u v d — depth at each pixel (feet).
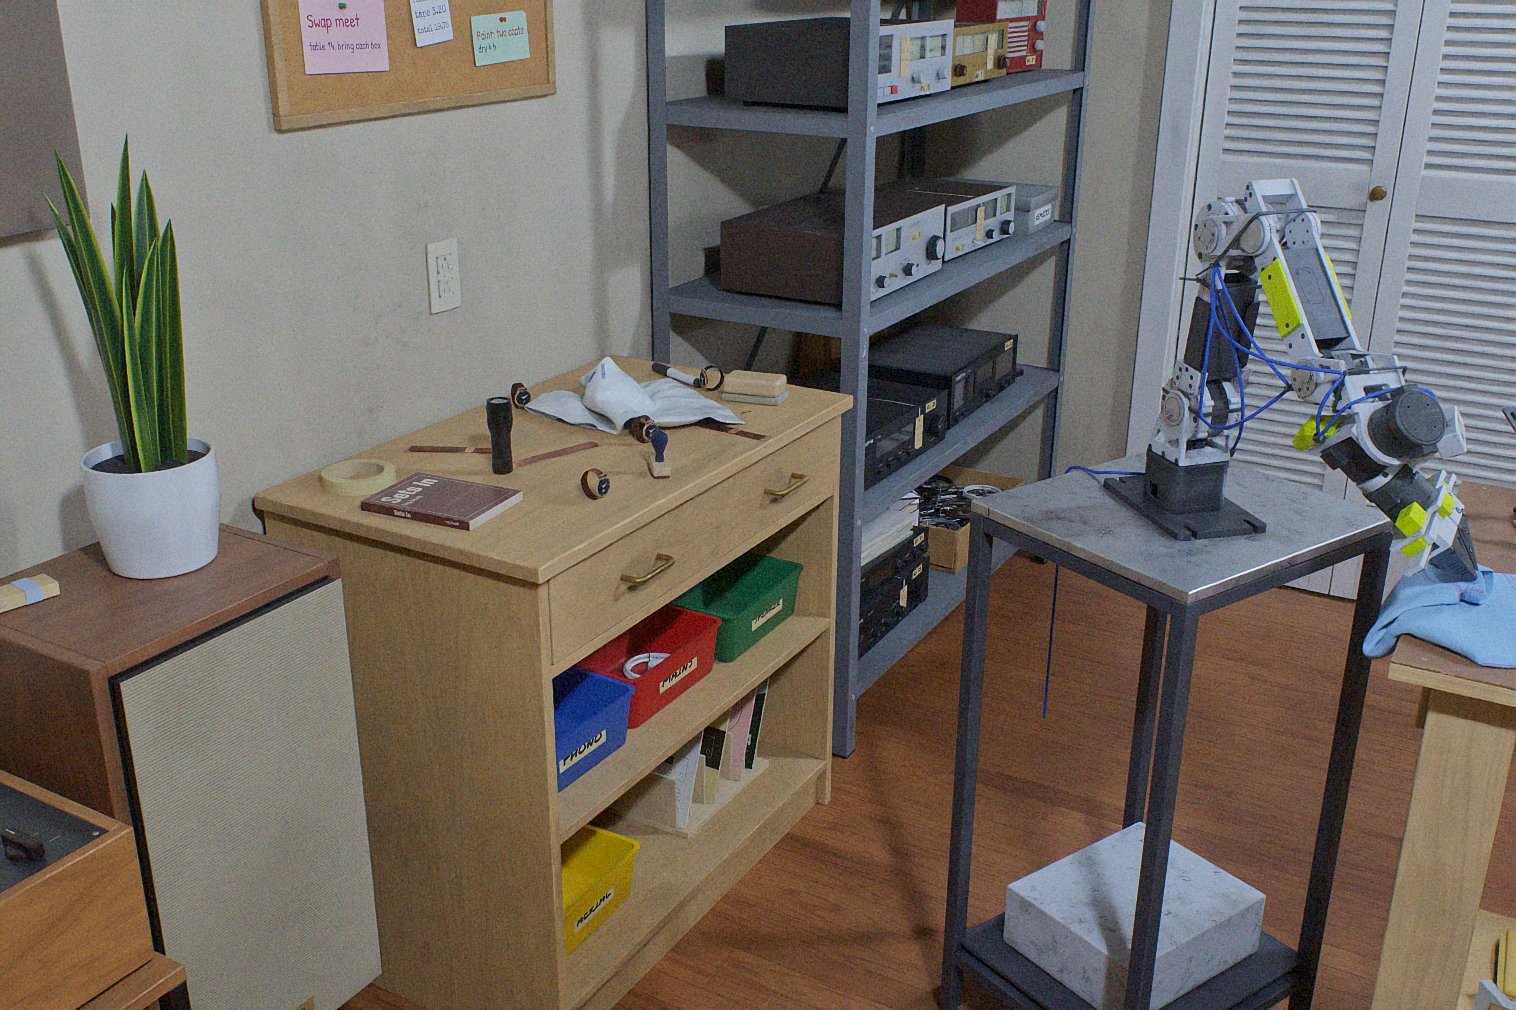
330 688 5.868
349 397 7.384
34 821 4.764
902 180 11.322
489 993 7.215
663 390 8.351
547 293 8.615
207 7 6.235
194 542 5.643
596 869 7.971
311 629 5.715
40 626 5.246
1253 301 5.931
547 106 8.296
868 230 8.622
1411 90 10.771
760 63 8.769
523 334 8.493
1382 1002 5.618
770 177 10.610
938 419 10.226
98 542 5.971
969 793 6.993
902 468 10.067
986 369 11.289
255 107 6.548
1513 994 6.393
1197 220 5.915
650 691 7.591
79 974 4.650
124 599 5.463
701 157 9.771
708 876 8.079
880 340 11.566
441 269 7.756
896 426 9.775
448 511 6.547
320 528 6.780
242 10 6.391
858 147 8.418
